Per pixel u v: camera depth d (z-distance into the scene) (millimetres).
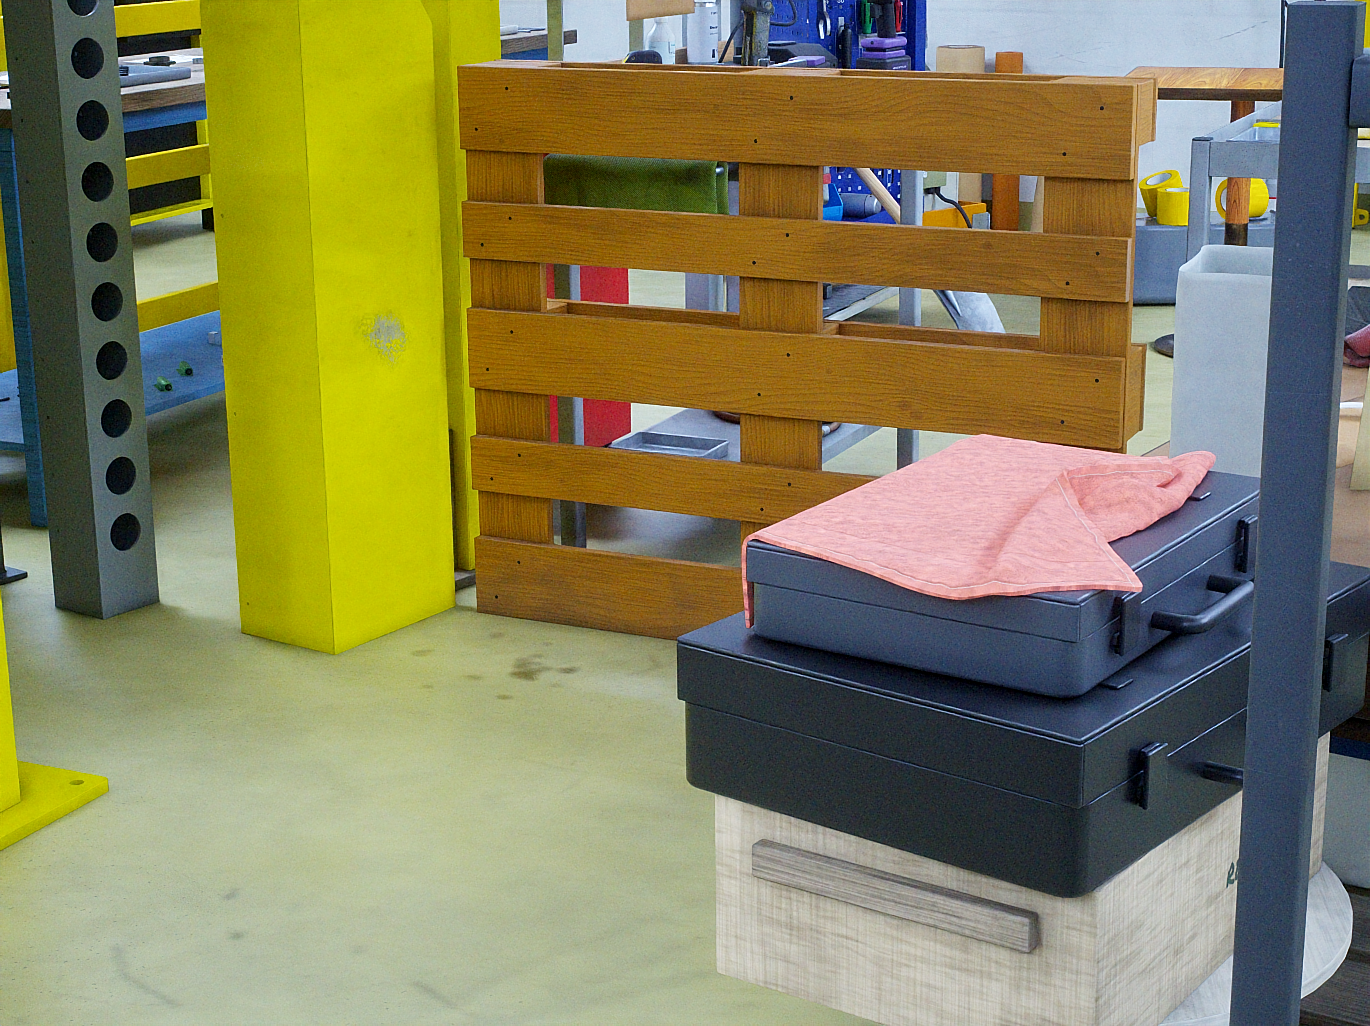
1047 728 1738
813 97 3759
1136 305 7180
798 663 1886
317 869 3202
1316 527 1407
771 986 1988
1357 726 2261
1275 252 1377
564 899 3100
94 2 4108
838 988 1946
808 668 1874
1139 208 8443
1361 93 1332
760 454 3987
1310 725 1444
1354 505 2531
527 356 4112
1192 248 3687
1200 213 3667
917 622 1841
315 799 3443
